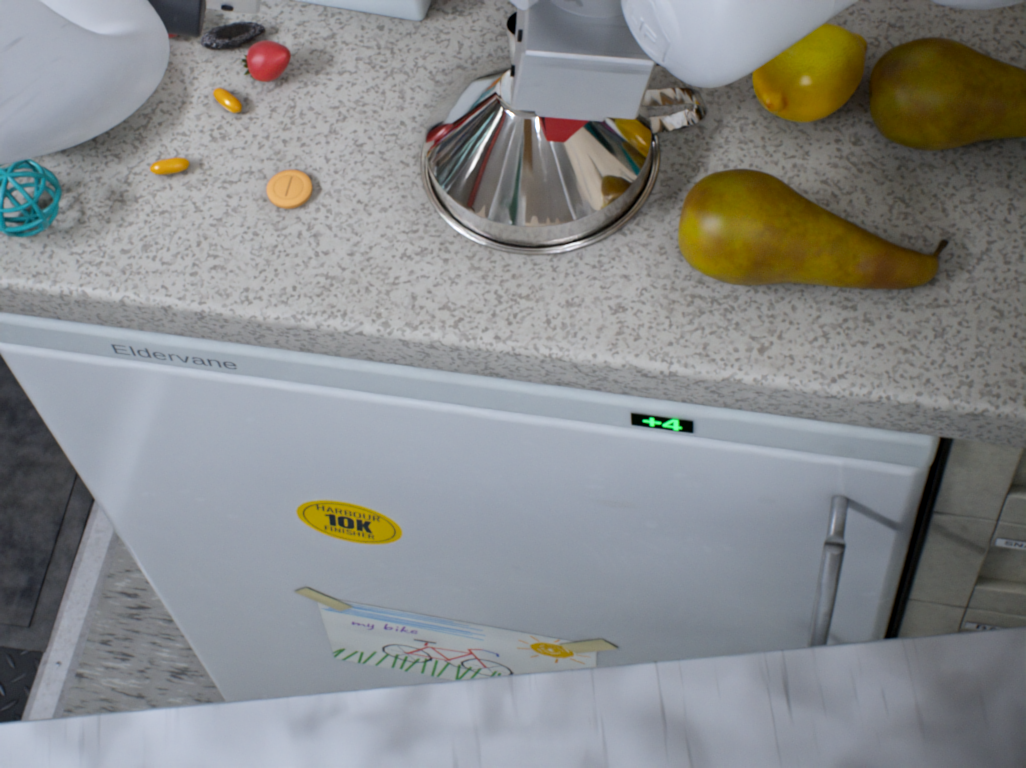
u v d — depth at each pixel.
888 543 1.154
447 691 0.938
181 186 1.088
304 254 1.055
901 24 1.090
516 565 1.314
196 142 1.103
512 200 1.018
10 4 0.658
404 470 1.210
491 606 1.396
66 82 0.690
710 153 1.059
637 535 1.224
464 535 1.285
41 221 1.056
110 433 1.257
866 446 1.046
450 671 1.549
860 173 1.042
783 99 1.033
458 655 1.509
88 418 1.243
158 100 1.121
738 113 1.071
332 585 1.428
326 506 1.290
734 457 1.095
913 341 0.986
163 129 1.110
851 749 0.902
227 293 1.047
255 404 1.168
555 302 1.021
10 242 1.081
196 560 1.442
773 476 1.106
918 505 1.116
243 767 0.930
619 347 1.003
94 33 0.695
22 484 2.021
